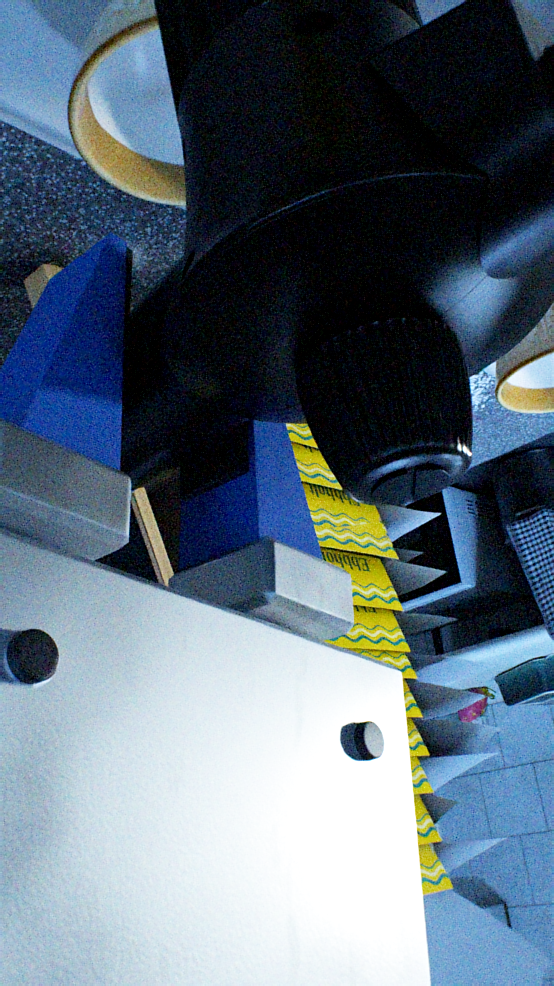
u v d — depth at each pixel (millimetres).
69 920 98
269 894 121
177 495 793
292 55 124
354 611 775
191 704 122
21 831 98
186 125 137
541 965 711
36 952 95
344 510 809
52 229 602
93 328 142
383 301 118
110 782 108
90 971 98
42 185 563
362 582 792
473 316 126
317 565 159
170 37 145
